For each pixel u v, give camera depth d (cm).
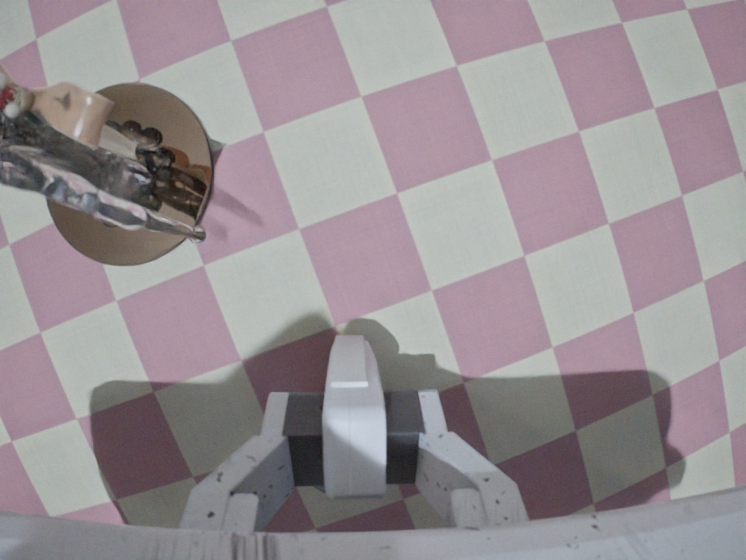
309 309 14.9
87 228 14.0
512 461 15.7
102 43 13.7
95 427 14.9
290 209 14.6
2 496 15.0
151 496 15.2
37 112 8.4
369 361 11.1
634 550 6.3
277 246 14.7
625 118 14.8
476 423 15.5
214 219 14.5
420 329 15.1
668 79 14.7
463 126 14.6
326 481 8.9
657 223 15.2
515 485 8.6
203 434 15.1
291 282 14.8
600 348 15.5
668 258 15.3
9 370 14.6
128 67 13.9
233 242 14.6
